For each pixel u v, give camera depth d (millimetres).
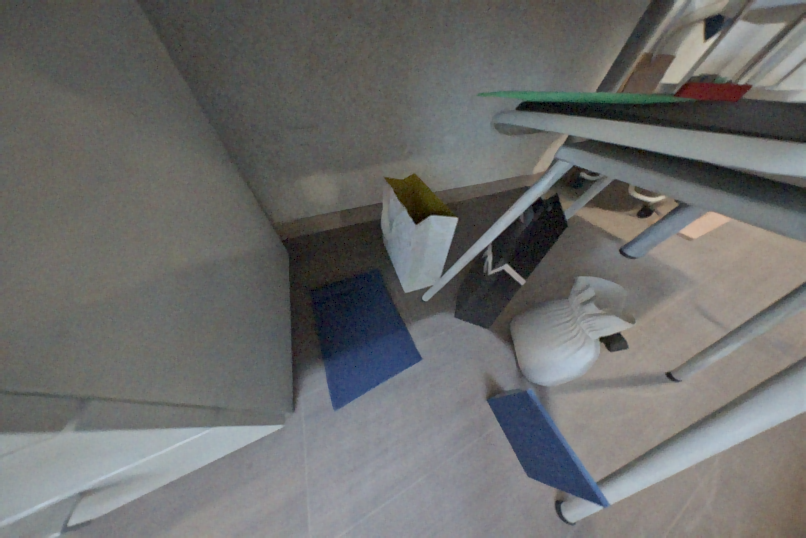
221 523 281
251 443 340
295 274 611
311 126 528
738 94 213
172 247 210
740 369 446
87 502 204
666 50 836
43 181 127
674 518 294
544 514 294
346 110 534
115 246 157
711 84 216
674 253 729
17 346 100
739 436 157
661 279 636
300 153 555
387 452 337
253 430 269
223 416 214
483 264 413
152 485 260
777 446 355
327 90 490
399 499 301
